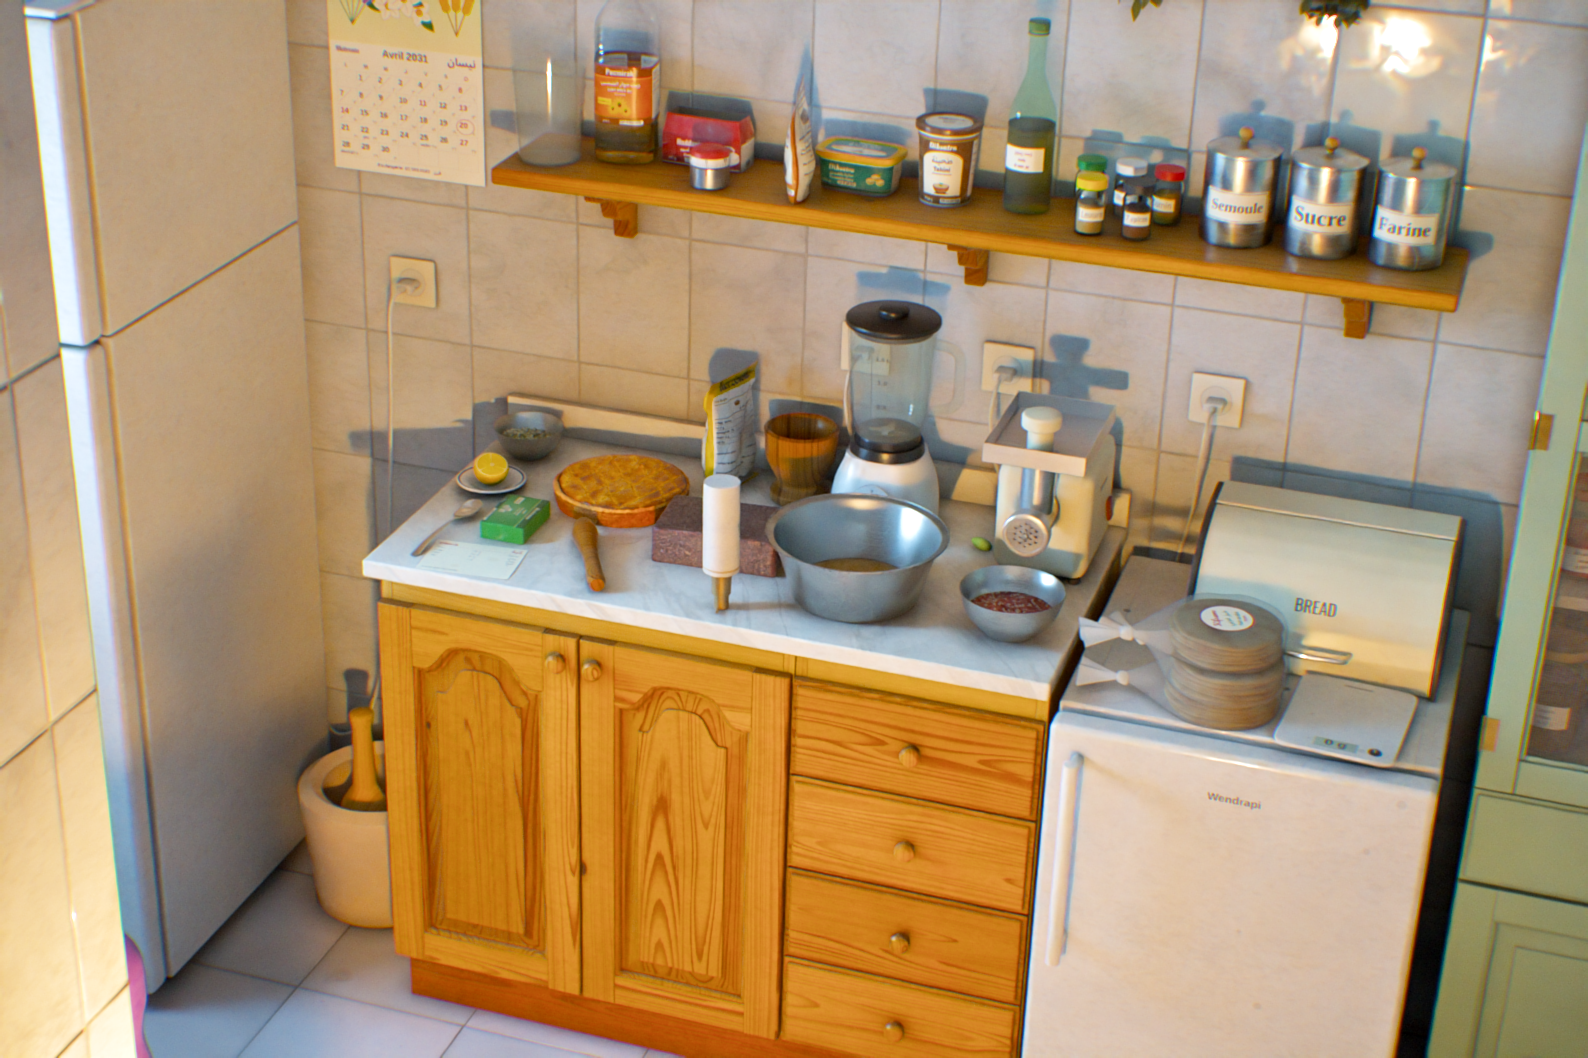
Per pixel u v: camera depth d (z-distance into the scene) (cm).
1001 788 372.1
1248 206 366.2
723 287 414.9
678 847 395.9
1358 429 390.2
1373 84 367.5
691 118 394.6
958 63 386.2
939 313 404.5
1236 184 365.1
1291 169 365.2
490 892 412.0
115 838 412.4
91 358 374.7
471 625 390.6
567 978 414.2
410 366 440.8
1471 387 381.7
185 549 410.7
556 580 384.8
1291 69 370.4
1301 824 350.3
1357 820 347.2
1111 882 364.2
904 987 393.2
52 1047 175.7
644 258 417.3
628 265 418.8
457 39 411.2
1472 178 368.6
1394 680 365.3
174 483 403.9
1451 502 390.3
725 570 372.9
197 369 404.9
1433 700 364.0
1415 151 359.6
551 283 424.9
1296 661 369.0
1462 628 385.6
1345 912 353.9
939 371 408.8
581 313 425.5
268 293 423.4
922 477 397.1
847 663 368.9
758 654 378.6
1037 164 376.7
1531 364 377.2
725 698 381.1
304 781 450.4
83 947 177.5
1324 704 359.2
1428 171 358.2
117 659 396.6
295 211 427.8
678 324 420.4
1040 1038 379.7
